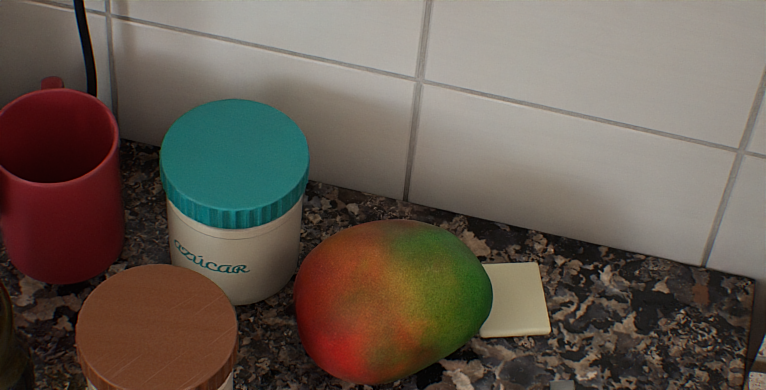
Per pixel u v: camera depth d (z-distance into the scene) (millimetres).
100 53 1082
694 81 982
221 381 915
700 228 1076
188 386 893
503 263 1084
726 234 1074
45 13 1066
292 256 1050
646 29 961
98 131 1048
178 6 1034
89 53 1039
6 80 1124
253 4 1018
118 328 914
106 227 1035
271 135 1014
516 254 1097
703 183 1044
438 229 1013
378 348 967
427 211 1115
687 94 991
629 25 961
